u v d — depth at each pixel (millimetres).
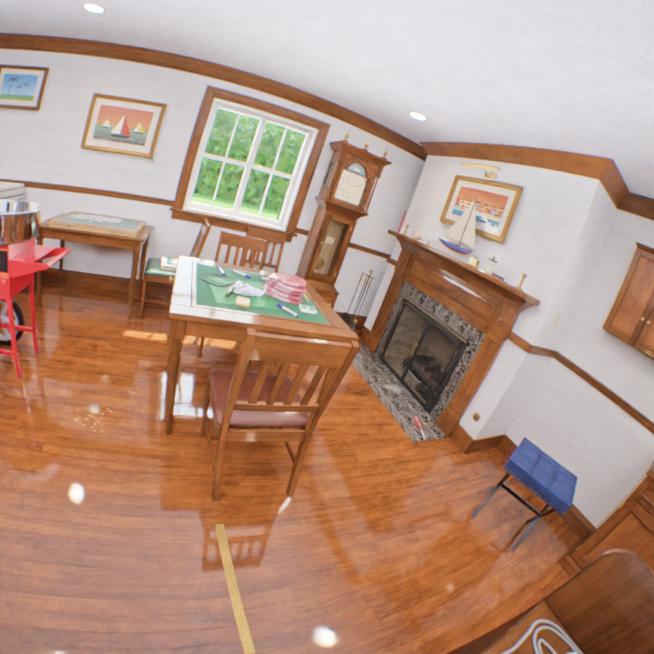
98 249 2694
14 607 544
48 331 1947
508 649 297
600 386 1766
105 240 2153
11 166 1927
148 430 1594
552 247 1825
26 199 2145
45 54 1558
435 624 1006
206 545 1133
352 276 3873
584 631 292
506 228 2152
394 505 1668
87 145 2159
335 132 2954
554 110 1216
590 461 1732
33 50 1480
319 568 1194
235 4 1168
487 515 1729
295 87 2508
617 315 1628
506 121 1669
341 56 1635
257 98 2540
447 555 1392
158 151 2483
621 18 439
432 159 3016
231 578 1032
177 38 1673
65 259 2590
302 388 2519
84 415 1474
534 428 2241
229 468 1580
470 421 2345
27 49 1448
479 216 2425
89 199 2433
